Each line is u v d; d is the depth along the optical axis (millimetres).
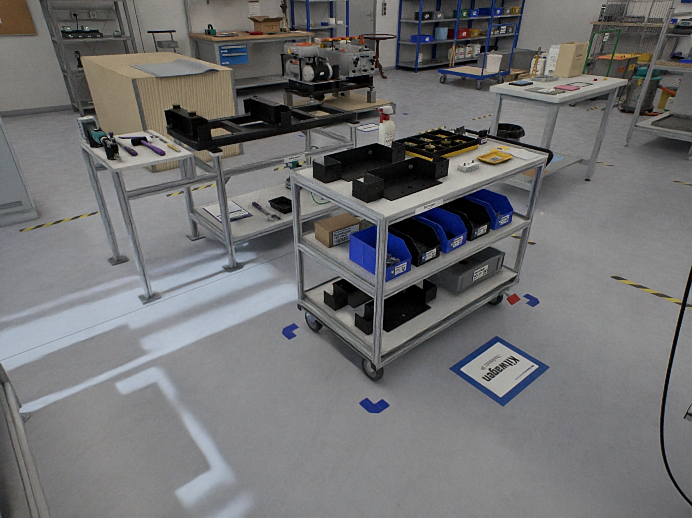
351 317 2238
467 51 10803
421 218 2151
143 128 4365
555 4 10811
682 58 4982
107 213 2963
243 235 3013
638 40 9829
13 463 1573
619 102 7248
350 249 2031
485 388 2177
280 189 3679
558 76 4197
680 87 5593
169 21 7056
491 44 12061
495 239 2274
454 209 2228
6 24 5925
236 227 3098
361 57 6155
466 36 10485
